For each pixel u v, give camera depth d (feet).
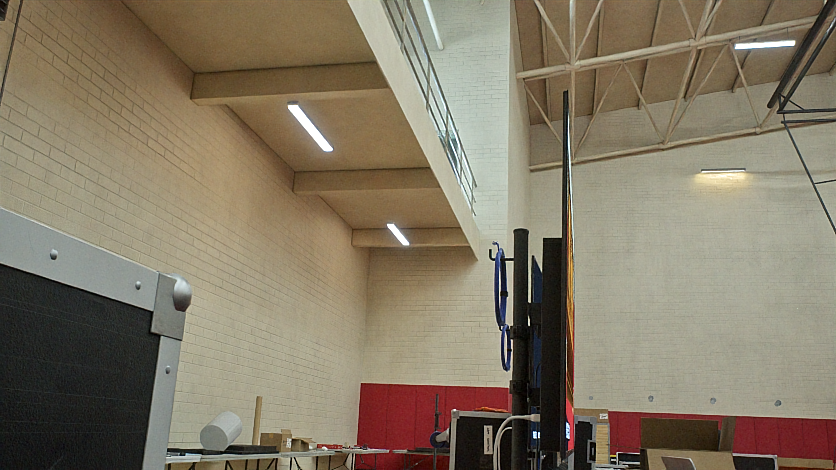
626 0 56.720
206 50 23.980
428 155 29.987
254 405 30.197
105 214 20.611
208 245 26.488
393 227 38.912
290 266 34.271
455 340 45.218
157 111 23.286
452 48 50.840
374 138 30.477
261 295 31.004
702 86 66.913
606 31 60.733
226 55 24.242
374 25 21.762
